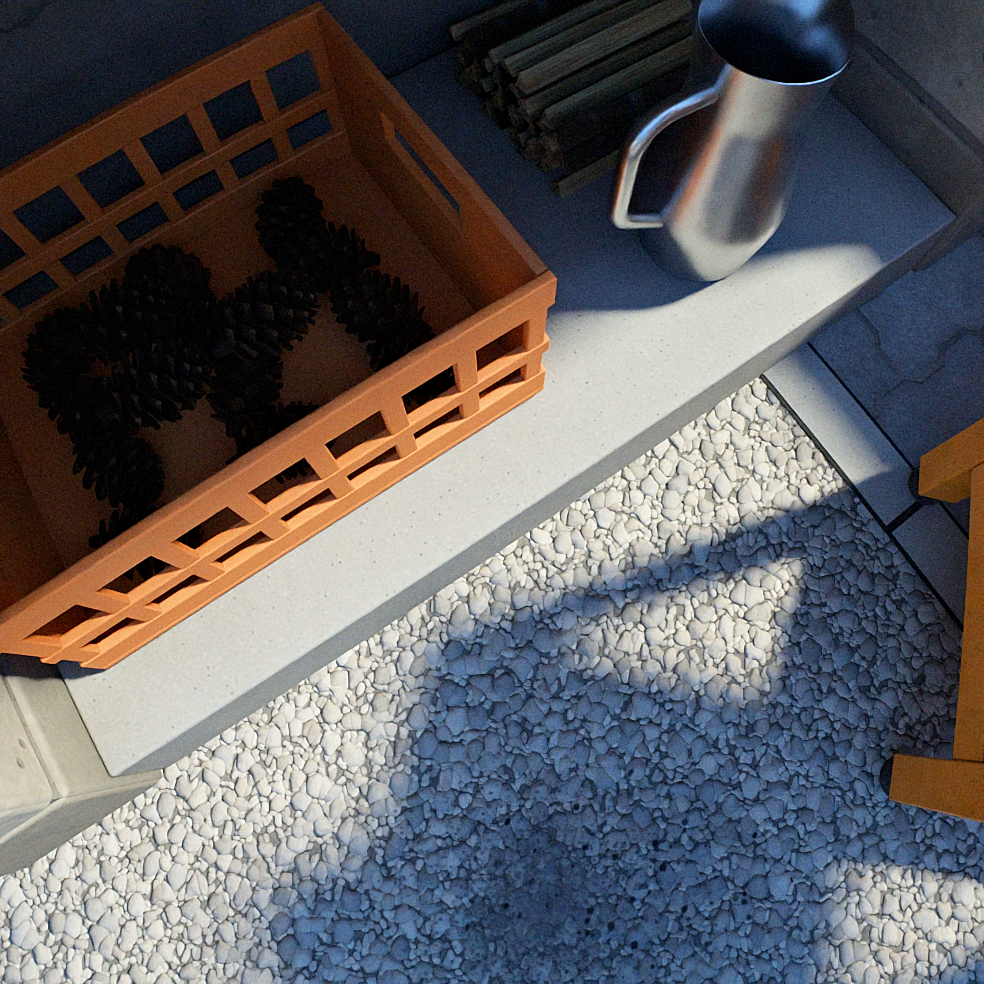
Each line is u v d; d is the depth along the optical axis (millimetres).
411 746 602
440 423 564
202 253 615
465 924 558
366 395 407
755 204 509
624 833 579
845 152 663
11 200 476
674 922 556
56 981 542
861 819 577
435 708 612
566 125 582
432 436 530
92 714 514
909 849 569
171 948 551
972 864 563
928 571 639
